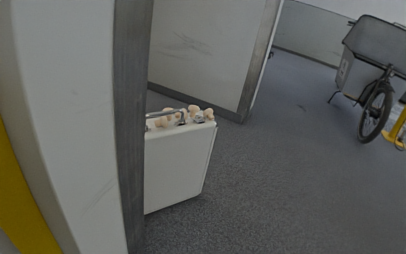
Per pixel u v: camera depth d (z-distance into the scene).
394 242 0.814
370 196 1.083
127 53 0.279
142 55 0.308
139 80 0.326
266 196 0.987
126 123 0.340
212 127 0.716
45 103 0.201
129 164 0.394
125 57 0.278
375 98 1.568
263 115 1.706
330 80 3.425
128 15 0.249
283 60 3.946
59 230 0.350
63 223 0.305
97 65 0.245
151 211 0.798
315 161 1.292
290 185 1.074
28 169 0.275
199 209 0.871
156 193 0.754
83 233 0.339
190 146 0.711
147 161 0.644
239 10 1.182
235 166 1.133
